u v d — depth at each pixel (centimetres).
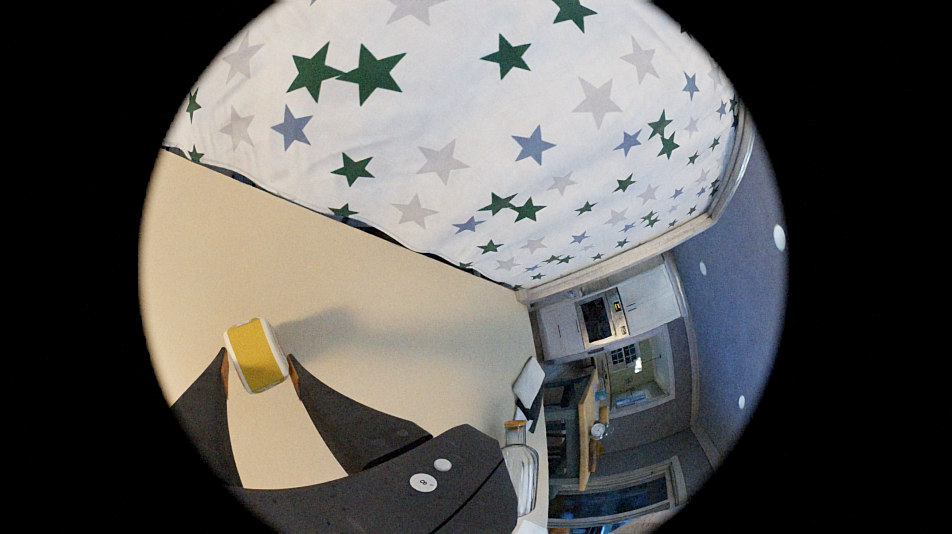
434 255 78.0
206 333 6.7
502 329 49.3
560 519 77.3
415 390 24.7
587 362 565.9
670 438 112.1
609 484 108.4
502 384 40.7
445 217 28.4
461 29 7.4
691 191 23.0
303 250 19.4
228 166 10.4
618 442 186.4
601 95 12.0
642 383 434.8
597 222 34.3
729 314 69.1
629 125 14.1
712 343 102.4
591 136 16.7
